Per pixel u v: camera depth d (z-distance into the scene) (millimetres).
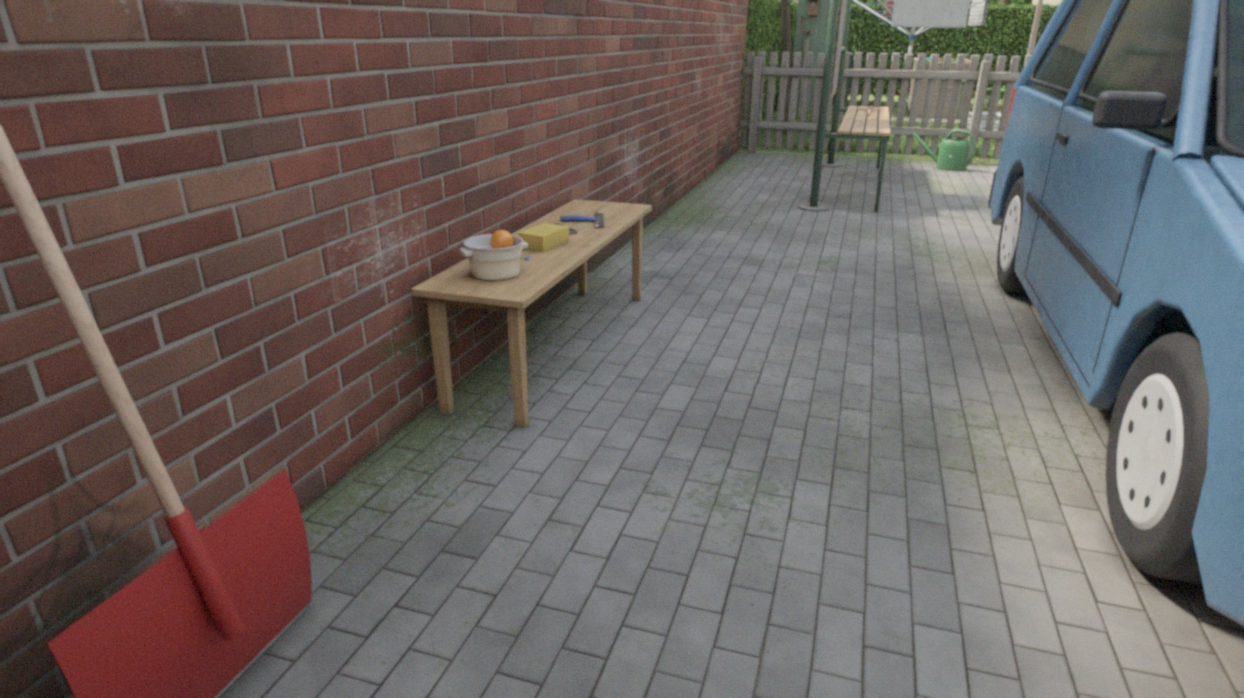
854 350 3040
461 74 2504
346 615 1650
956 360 2955
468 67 2543
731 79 7184
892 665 1532
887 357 2977
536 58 3048
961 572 1797
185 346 1585
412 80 2245
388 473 2177
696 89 5825
